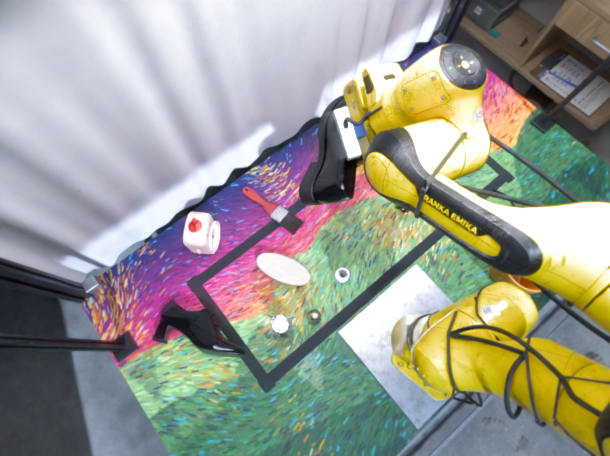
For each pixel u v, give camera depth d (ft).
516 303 2.082
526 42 5.470
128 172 2.760
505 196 1.620
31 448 5.130
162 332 3.124
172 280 3.471
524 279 3.371
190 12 2.095
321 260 3.529
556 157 3.902
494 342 1.807
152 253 3.564
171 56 2.207
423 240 3.592
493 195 1.652
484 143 1.606
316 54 3.216
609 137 5.829
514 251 1.222
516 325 2.042
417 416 3.012
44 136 2.059
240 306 3.384
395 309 3.310
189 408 3.094
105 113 2.224
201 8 2.095
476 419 5.220
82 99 2.061
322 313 3.357
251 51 2.682
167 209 3.522
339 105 2.615
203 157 3.256
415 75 1.579
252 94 3.079
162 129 2.626
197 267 3.513
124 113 2.295
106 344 2.898
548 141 3.970
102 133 2.335
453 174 1.616
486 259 1.330
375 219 3.671
